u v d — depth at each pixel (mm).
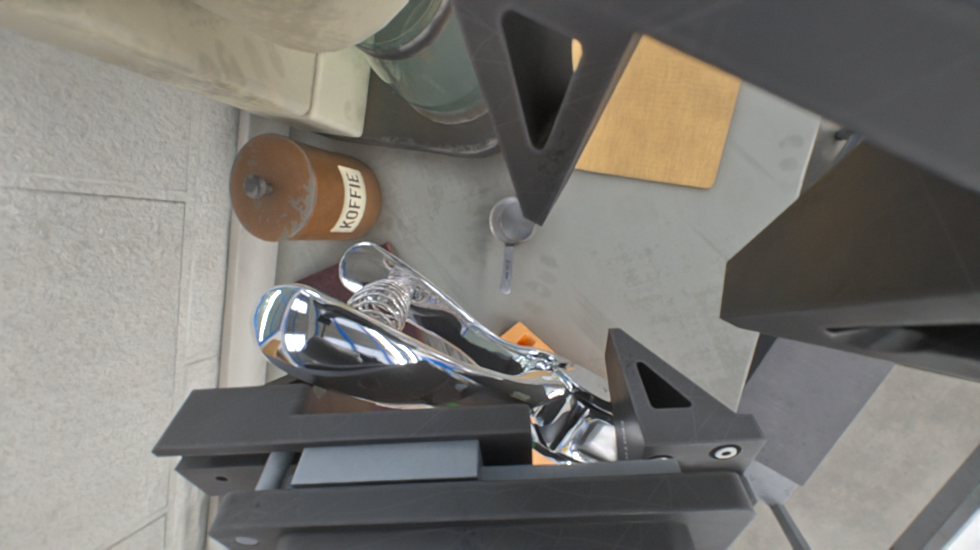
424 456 87
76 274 368
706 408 115
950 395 1062
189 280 469
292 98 345
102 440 417
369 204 469
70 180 351
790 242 66
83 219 364
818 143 1096
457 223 466
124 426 434
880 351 55
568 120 60
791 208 71
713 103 374
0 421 340
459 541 75
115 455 432
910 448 1098
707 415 113
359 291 130
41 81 321
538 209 76
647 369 130
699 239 393
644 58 388
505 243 418
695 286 398
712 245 390
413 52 296
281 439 90
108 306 397
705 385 403
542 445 146
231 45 287
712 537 82
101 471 422
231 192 409
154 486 480
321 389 112
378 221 497
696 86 377
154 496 482
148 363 444
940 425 1074
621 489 77
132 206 398
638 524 75
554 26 51
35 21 212
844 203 58
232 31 285
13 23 224
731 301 75
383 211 493
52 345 362
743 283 74
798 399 948
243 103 351
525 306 451
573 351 440
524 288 449
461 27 56
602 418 146
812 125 357
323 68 370
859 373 907
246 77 302
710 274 393
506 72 58
